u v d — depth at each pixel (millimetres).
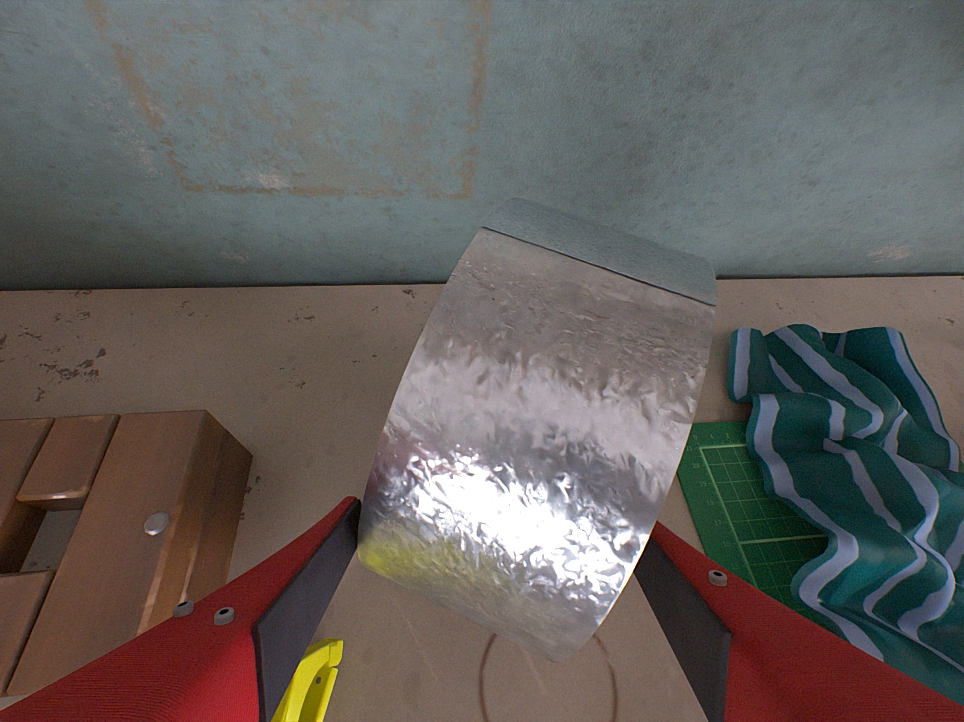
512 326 94
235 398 230
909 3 184
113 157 204
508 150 222
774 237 296
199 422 166
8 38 163
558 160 229
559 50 185
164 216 234
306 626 82
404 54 181
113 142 198
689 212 269
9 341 238
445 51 181
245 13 164
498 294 97
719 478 224
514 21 175
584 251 106
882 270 339
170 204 228
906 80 212
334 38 173
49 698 51
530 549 91
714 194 259
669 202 261
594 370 90
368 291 282
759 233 291
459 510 93
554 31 179
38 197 217
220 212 235
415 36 176
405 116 202
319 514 199
